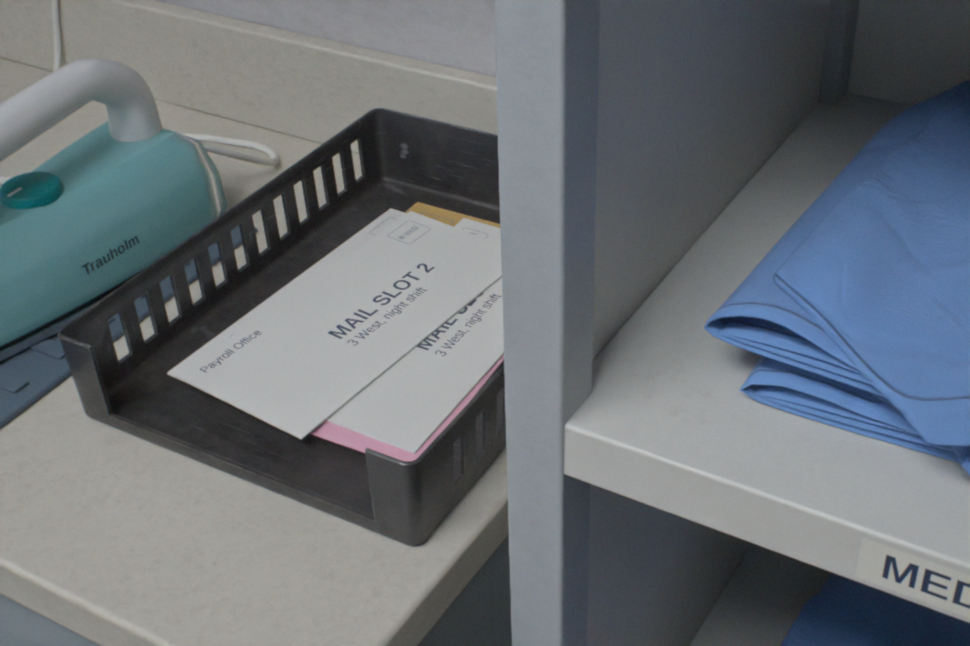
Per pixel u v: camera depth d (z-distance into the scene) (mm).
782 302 580
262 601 693
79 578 711
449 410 802
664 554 826
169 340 876
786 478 553
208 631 678
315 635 673
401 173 1045
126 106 934
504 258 551
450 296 896
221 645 670
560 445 592
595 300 610
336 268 925
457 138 1001
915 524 529
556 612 654
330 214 1005
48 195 877
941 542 520
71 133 1150
